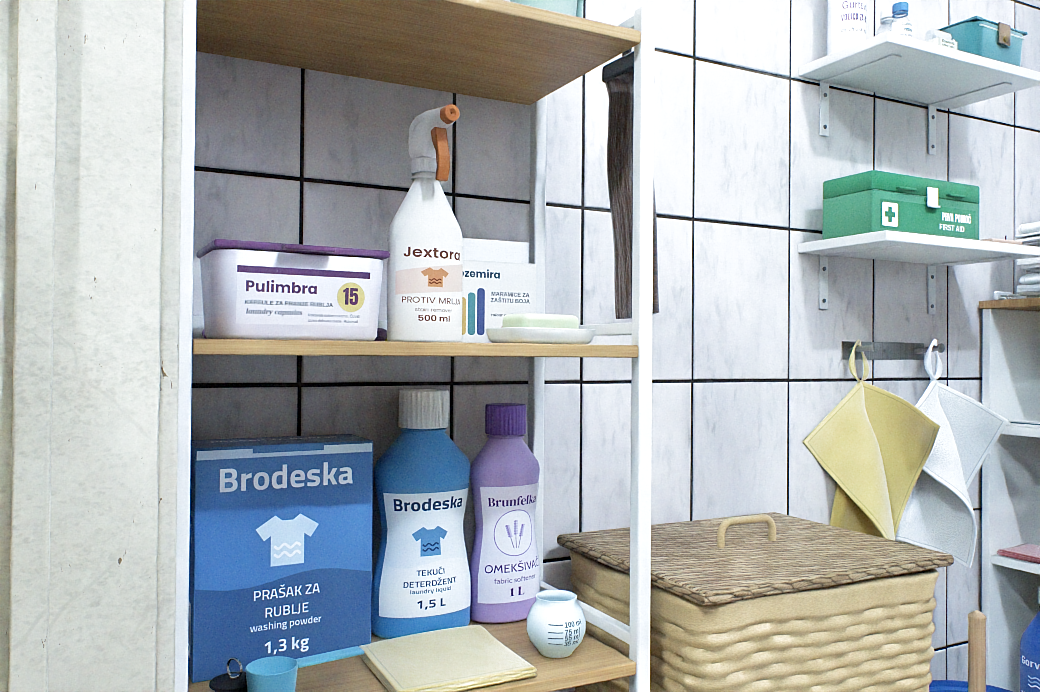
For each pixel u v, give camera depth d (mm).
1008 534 1624
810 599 962
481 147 1142
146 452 511
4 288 477
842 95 1459
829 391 1441
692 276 1310
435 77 1046
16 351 469
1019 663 1638
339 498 923
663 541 1128
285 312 804
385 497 984
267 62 997
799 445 1409
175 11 529
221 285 782
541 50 949
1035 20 1715
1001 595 1613
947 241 1311
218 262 781
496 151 1152
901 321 1526
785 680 951
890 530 1361
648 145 927
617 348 907
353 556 930
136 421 508
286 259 802
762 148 1374
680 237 1296
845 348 1457
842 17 1362
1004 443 1620
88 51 497
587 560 1106
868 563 1018
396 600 976
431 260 898
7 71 478
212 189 983
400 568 979
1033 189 1709
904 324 1529
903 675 1042
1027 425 1559
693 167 1312
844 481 1404
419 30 893
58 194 490
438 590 988
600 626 989
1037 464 1668
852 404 1424
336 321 829
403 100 1091
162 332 525
